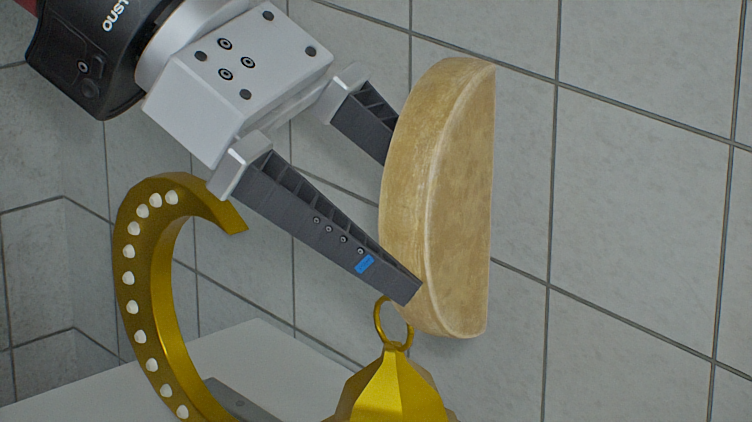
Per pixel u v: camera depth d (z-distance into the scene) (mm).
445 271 809
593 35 1117
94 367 1805
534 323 1236
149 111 821
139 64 827
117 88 853
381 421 1001
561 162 1171
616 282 1159
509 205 1224
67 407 1357
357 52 1317
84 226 1742
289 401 1366
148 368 1241
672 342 1132
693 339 1116
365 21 1300
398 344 1012
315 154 1395
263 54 837
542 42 1156
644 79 1092
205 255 1571
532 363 1249
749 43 1019
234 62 821
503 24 1182
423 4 1242
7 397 1792
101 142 1670
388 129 861
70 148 1723
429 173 787
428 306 809
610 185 1140
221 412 1212
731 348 1092
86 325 1795
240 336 1470
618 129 1121
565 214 1181
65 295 1800
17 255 1747
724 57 1037
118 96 874
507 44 1184
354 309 1407
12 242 1738
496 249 1248
